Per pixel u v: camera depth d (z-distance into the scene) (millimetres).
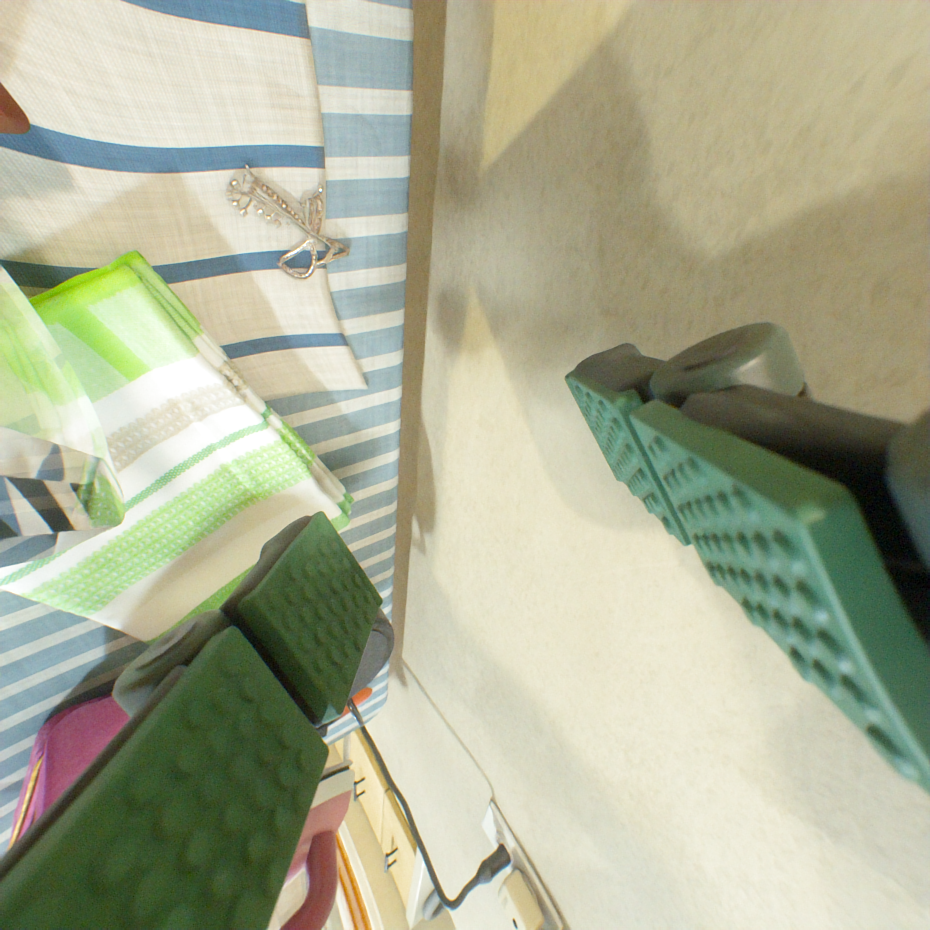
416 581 602
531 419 345
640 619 316
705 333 230
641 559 301
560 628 388
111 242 248
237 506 356
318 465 374
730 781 295
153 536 331
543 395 329
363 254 321
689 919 364
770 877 295
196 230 264
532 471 361
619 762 376
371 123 282
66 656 369
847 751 236
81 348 248
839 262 184
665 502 75
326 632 92
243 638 74
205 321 291
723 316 222
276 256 292
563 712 419
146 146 236
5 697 364
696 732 305
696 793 320
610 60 231
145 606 359
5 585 299
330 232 302
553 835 497
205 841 55
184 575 367
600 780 403
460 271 363
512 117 285
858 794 240
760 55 189
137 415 282
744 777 286
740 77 194
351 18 253
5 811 425
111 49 220
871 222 175
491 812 597
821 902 276
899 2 167
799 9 180
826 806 253
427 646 632
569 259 281
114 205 241
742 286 212
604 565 328
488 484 413
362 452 415
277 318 313
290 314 315
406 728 810
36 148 223
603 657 356
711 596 268
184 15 224
